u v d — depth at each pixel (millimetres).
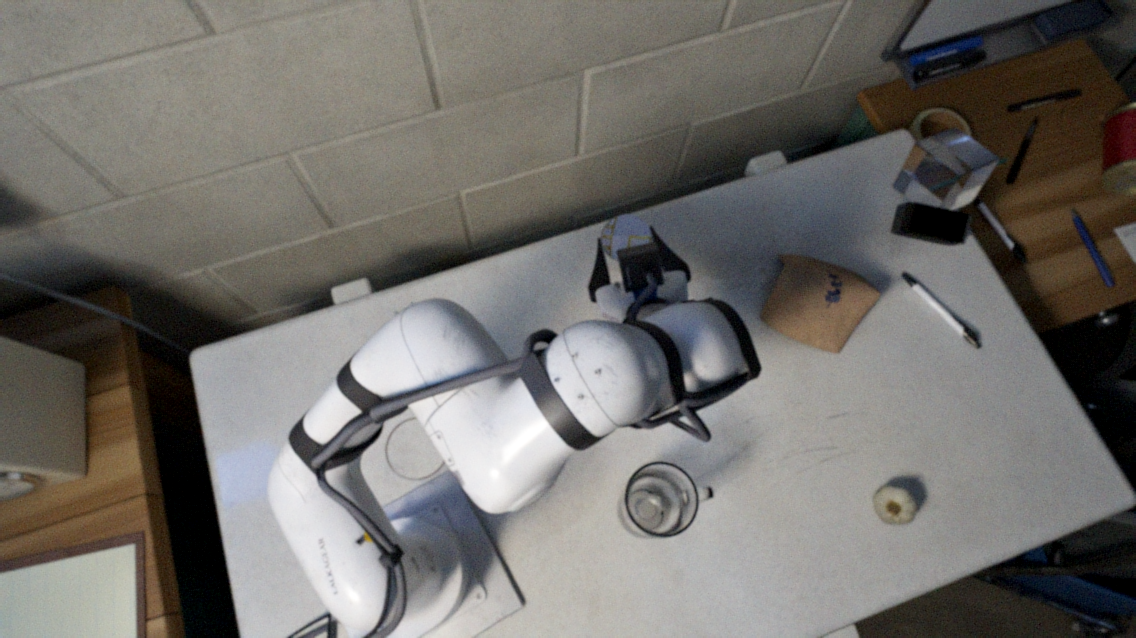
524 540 841
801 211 1005
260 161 859
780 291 915
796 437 891
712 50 965
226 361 912
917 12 1027
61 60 638
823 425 897
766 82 1089
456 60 813
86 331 923
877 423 899
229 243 987
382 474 865
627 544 842
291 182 911
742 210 1004
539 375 450
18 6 579
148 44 654
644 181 1252
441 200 1077
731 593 825
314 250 1082
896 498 832
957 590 1641
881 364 927
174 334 1170
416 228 1128
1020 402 912
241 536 837
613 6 820
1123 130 1105
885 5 1011
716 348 545
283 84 755
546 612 814
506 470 454
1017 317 954
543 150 1048
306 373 909
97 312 933
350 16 705
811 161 1036
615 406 444
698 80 1020
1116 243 1109
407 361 484
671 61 955
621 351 447
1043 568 1243
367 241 1112
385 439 881
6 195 763
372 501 596
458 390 472
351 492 584
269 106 777
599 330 455
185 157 804
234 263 1037
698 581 829
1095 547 1160
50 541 831
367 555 558
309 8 681
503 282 958
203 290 1077
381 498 855
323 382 905
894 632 1607
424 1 719
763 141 1271
